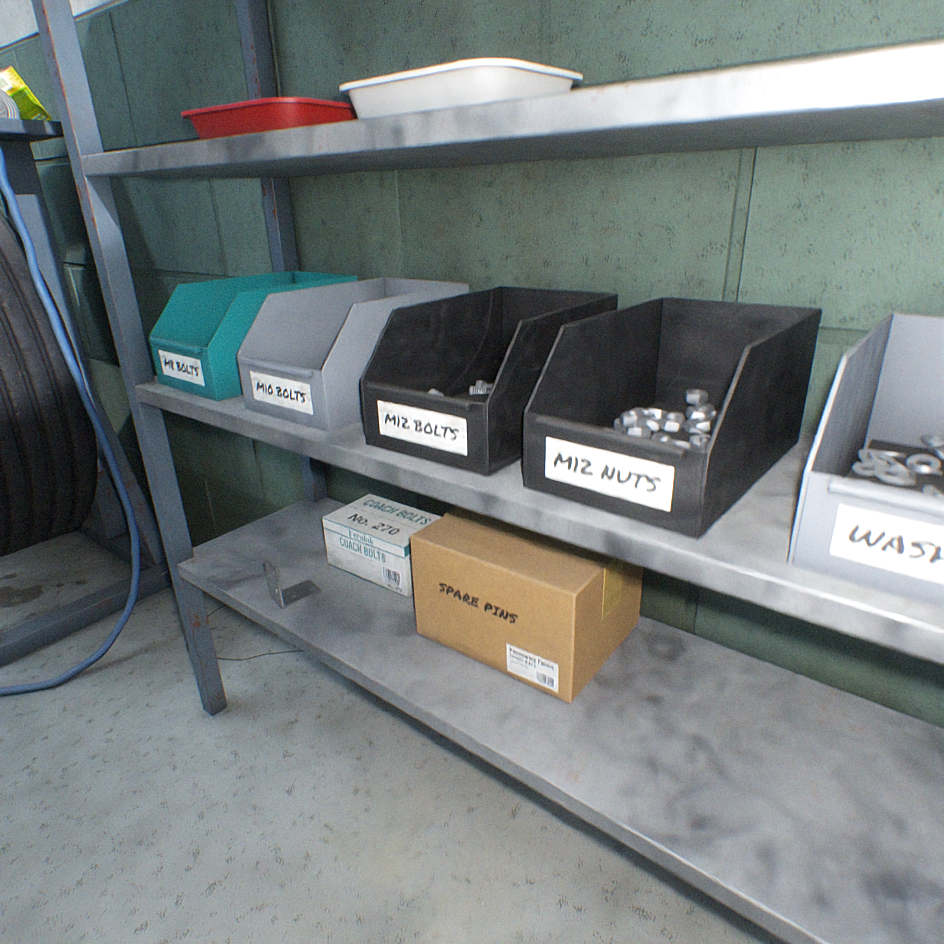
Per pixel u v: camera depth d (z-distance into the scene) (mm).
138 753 1036
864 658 686
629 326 615
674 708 688
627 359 628
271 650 1265
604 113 377
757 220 615
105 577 1530
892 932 476
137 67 1145
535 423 502
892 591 386
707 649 775
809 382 633
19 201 1325
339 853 868
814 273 600
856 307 588
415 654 780
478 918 785
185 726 1087
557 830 891
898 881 511
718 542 448
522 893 812
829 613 390
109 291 835
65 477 1213
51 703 1146
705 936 760
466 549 730
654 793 592
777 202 600
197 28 1015
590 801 586
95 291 1534
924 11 498
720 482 460
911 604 377
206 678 1079
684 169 641
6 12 1369
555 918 783
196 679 1097
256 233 1089
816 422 641
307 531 1078
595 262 730
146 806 944
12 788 980
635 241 694
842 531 392
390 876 837
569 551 719
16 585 1508
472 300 729
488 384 754
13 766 1018
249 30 899
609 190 694
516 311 768
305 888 825
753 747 637
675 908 790
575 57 671
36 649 1287
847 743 639
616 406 633
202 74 1043
